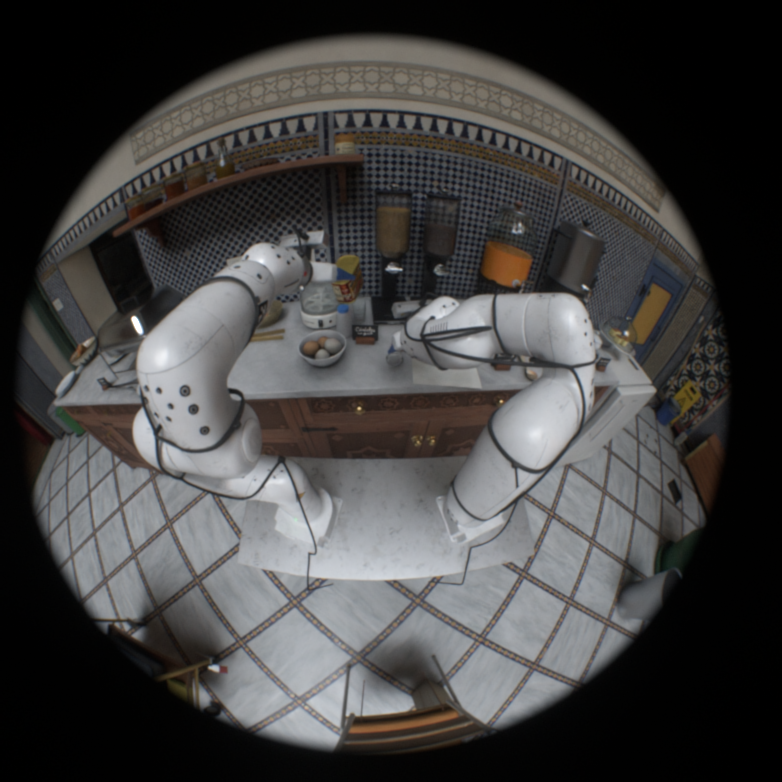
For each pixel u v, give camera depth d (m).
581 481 1.297
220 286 0.177
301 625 0.833
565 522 1.125
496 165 0.571
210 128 0.382
